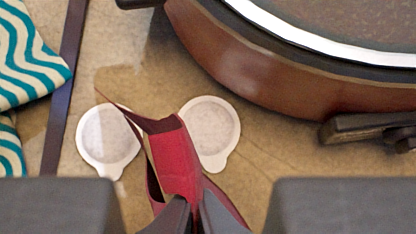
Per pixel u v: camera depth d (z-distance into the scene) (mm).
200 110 521
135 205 516
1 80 490
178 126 160
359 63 356
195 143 517
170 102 531
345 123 447
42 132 524
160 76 535
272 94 448
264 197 520
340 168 526
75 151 522
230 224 113
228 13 357
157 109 530
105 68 535
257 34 355
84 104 529
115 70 535
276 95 447
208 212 123
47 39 538
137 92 532
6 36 528
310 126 531
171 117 165
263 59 383
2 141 499
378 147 530
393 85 360
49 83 498
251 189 521
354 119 447
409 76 353
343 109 441
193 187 135
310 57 353
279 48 354
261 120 531
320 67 354
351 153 528
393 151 530
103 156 514
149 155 523
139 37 540
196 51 467
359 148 529
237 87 475
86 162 521
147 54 538
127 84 533
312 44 352
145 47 539
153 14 544
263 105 498
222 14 356
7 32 530
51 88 500
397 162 528
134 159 523
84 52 537
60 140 518
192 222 143
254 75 424
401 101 409
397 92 385
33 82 494
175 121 161
